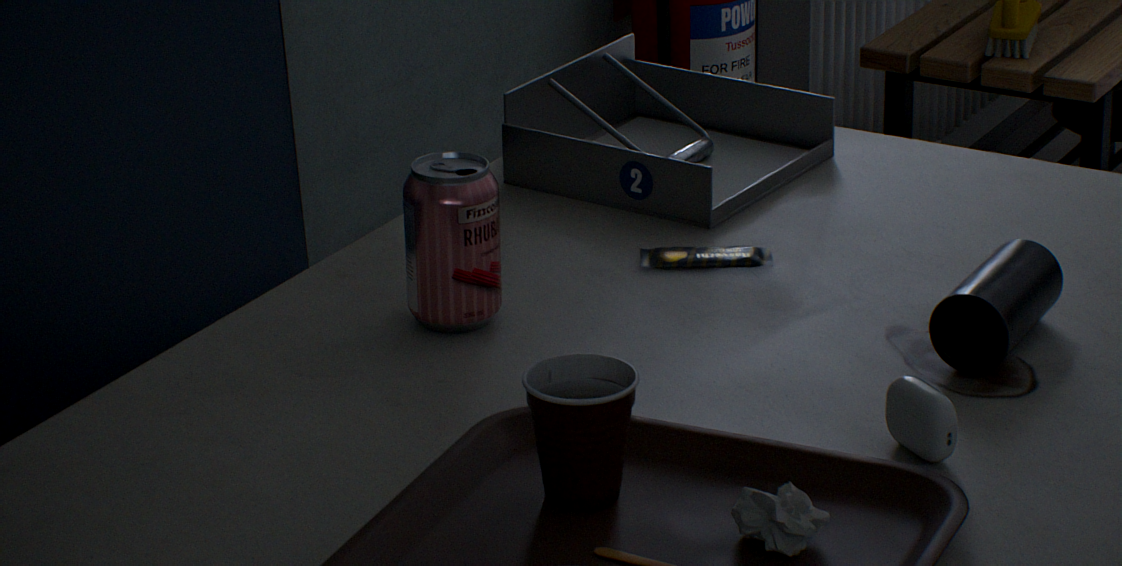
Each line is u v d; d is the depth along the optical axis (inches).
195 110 94.50
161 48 92.50
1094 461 65.29
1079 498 63.49
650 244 79.00
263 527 62.79
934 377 69.98
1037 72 130.94
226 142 96.23
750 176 83.53
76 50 88.69
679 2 121.21
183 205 94.50
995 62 131.81
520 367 70.99
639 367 70.87
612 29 125.76
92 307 90.83
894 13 144.31
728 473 64.63
